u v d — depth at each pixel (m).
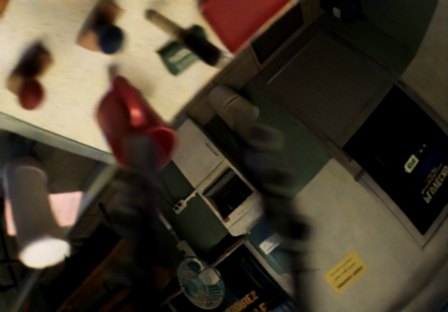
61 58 0.219
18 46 0.170
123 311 2.028
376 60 1.754
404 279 1.321
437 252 1.253
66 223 0.422
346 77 1.852
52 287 2.398
